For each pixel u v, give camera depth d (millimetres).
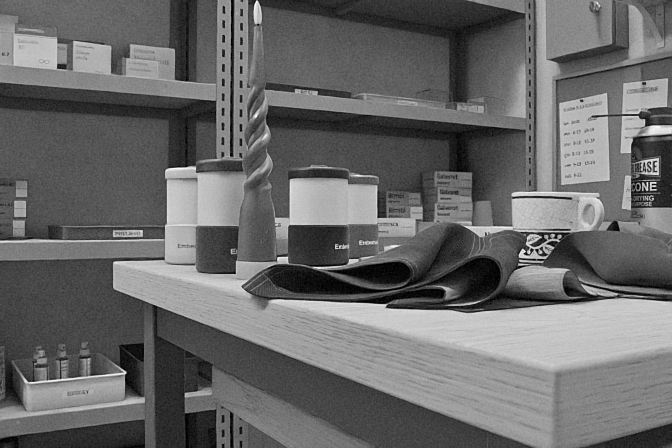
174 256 801
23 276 1927
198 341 694
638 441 537
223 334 636
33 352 1942
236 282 590
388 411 412
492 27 2540
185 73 2150
